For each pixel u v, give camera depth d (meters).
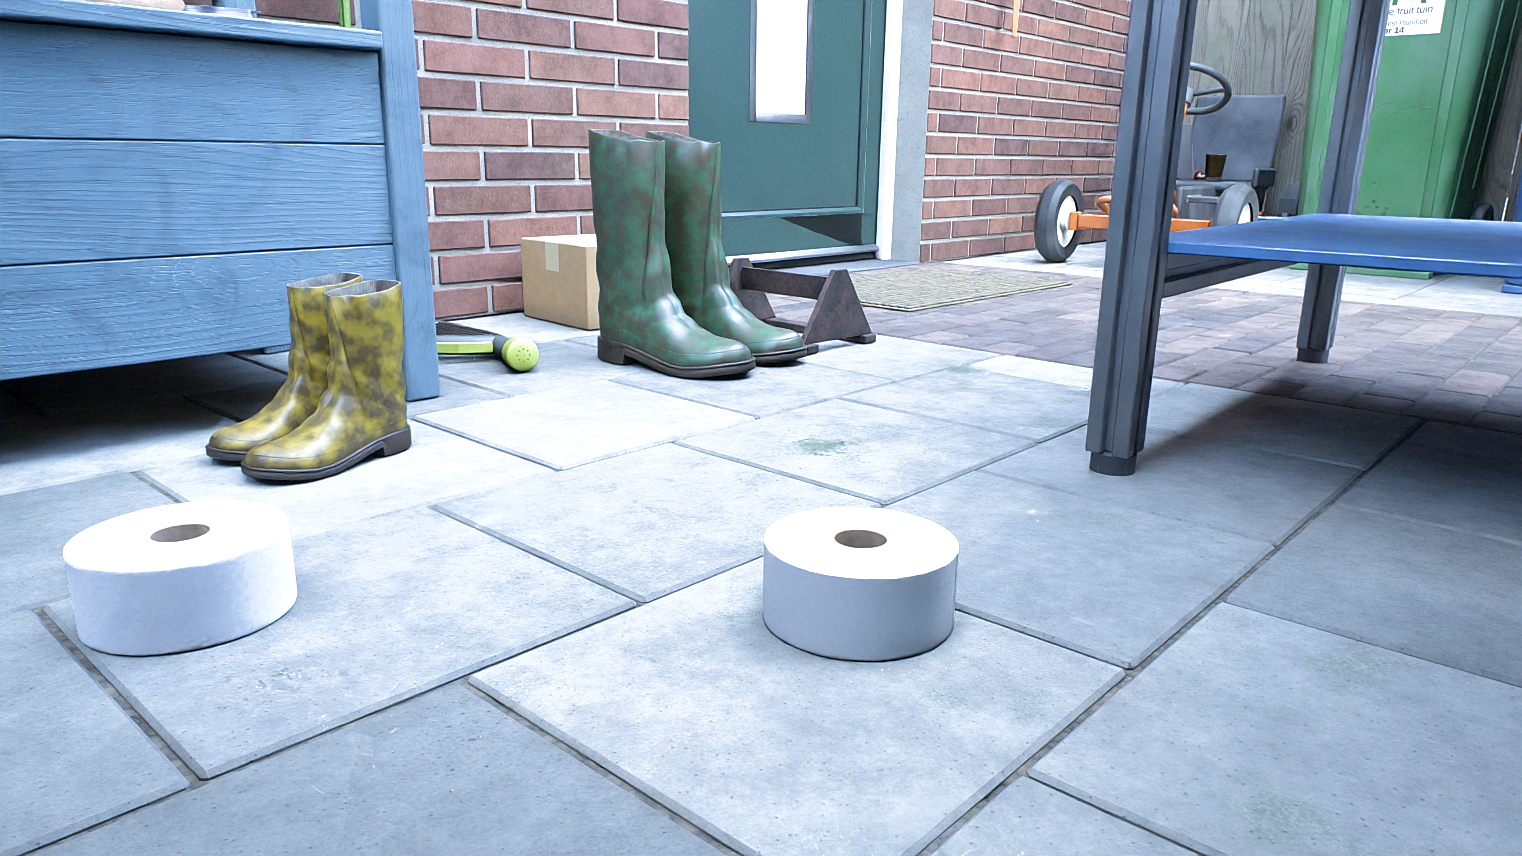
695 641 0.673
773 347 1.532
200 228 1.079
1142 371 1.010
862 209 3.010
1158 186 0.953
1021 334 1.863
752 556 0.821
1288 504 0.961
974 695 0.611
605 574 0.778
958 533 0.872
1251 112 3.446
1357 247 0.959
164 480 0.981
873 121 2.967
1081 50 3.524
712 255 1.580
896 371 1.528
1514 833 0.493
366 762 0.537
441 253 1.880
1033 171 3.436
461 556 0.806
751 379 1.455
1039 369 1.561
